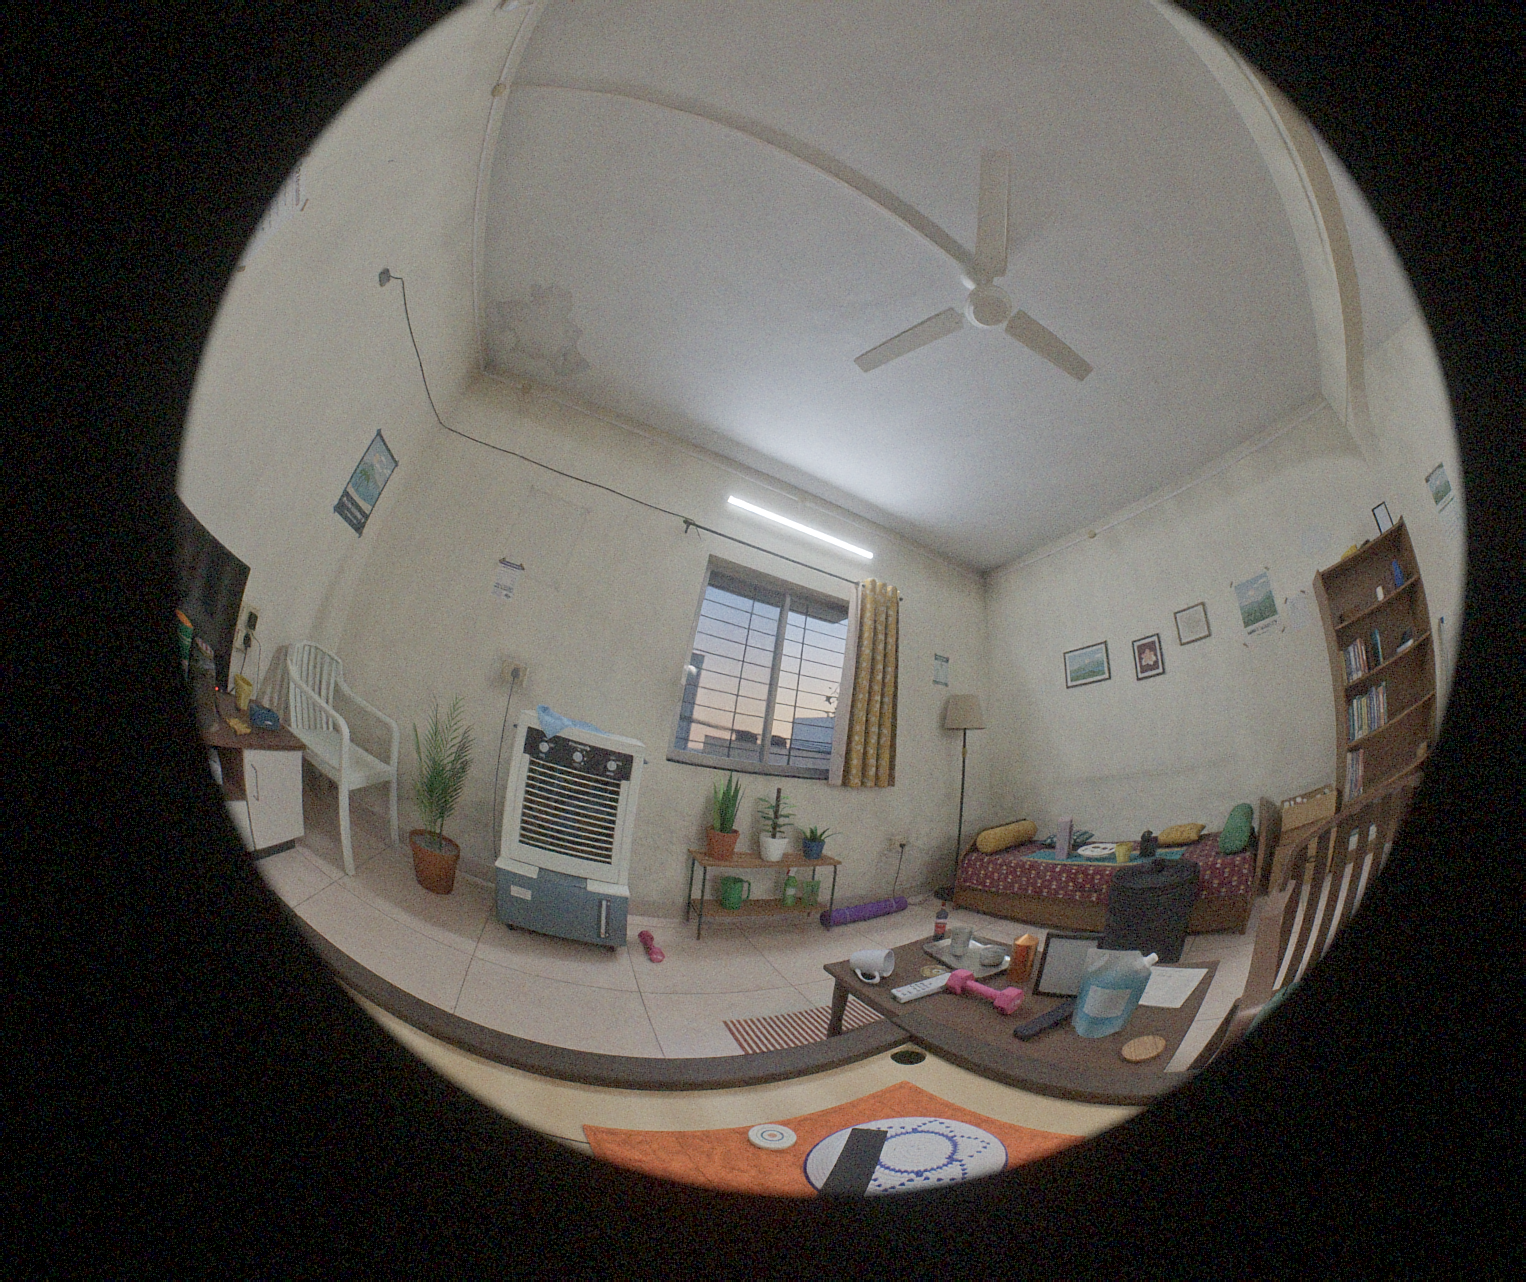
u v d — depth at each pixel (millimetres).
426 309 987
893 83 688
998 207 880
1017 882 1497
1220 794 1166
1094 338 1459
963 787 2367
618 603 1899
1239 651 1420
